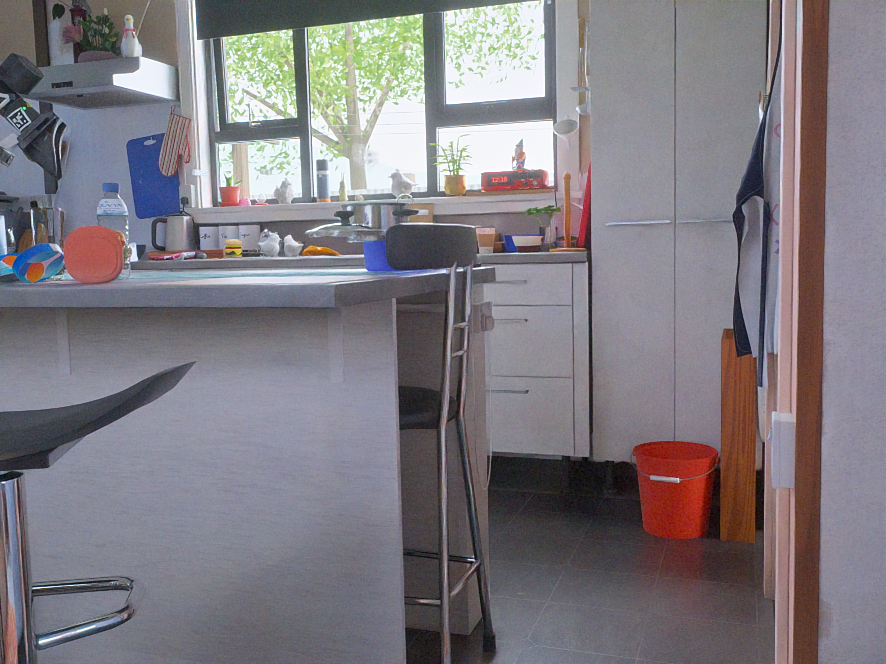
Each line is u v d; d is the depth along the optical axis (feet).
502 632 7.135
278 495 5.847
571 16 12.103
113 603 6.391
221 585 6.066
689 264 10.165
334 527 5.732
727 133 9.894
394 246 5.350
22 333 6.426
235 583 6.027
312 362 5.668
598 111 10.335
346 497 5.682
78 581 4.358
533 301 10.677
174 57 14.290
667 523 9.264
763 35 9.676
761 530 9.488
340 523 5.714
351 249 13.547
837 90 4.216
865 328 4.276
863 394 4.307
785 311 4.826
